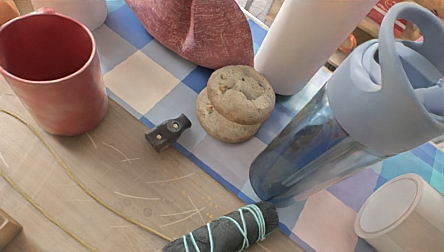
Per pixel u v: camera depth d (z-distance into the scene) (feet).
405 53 0.605
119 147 1.032
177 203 0.992
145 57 1.252
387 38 0.478
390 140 0.553
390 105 0.500
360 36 6.095
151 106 1.143
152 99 1.160
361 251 1.084
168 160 1.058
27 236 0.831
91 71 0.817
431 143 1.484
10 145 0.937
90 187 0.941
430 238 0.863
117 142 1.039
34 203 0.868
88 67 0.791
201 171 1.072
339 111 0.597
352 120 0.576
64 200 0.902
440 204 0.895
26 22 0.825
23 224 0.842
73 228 0.872
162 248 0.854
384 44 0.483
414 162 1.380
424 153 1.430
